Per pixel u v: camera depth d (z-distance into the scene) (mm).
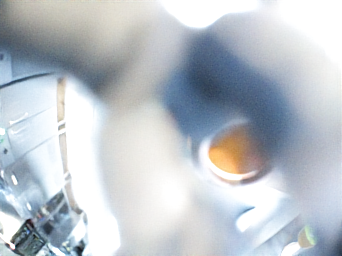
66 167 1832
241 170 121
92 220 2323
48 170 1360
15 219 990
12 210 1048
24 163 1000
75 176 1843
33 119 1002
